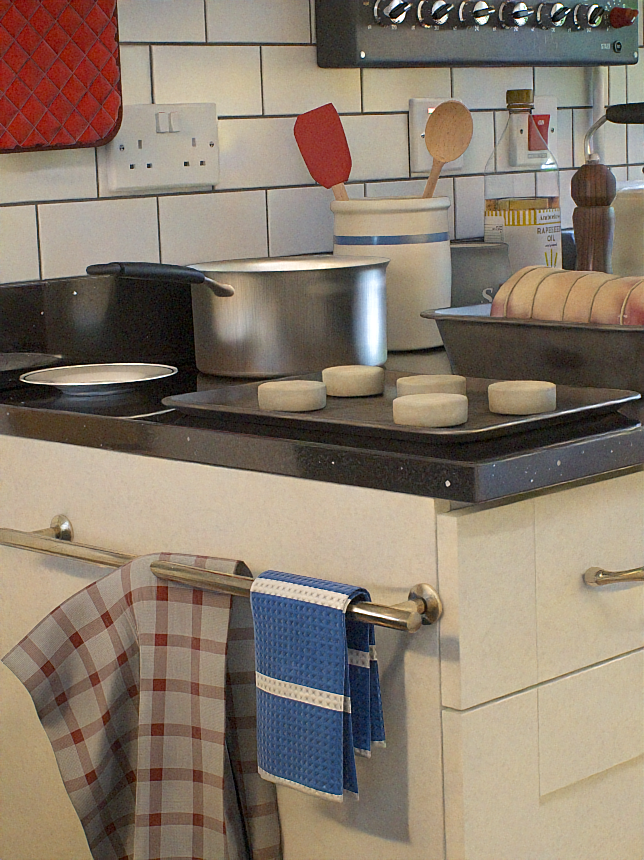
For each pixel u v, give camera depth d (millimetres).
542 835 1516
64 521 1730
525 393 1570
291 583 1452
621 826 1590
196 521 1606
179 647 1568
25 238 1891
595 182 2197
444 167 2296
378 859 1505
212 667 1540
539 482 1429
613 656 1549
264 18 2087
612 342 1663
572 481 1521
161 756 1567
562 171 2467
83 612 1594
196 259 2048
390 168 2244
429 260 2062
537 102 2406
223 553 1587
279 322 1867
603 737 1549
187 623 1563
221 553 1589
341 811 1527
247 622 1564
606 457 1484
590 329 1661
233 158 2072
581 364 1699
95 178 1945
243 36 2068
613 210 2218
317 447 1489
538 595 1474
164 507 1634
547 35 2325
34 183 1893
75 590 1740
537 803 1495
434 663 1433
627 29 2434
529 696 1477
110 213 1962
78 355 1936
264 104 2098
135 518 1664
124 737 1618
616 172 2546
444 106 2002
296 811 1566
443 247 2079
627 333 1648
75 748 1604
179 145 2006
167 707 1569
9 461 1786
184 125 2009
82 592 1590
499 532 1435
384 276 1936
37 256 1903
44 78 1852
